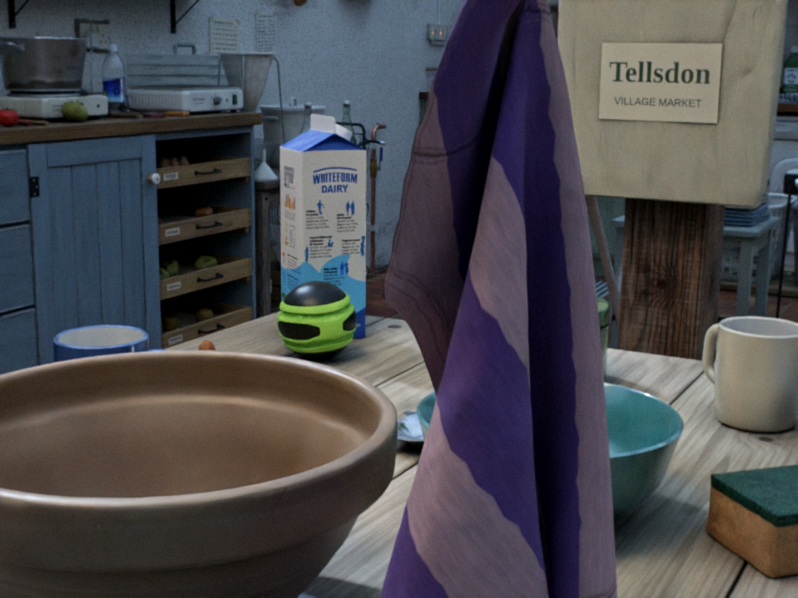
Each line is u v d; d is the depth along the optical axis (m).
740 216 3.312
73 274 3.201
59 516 0.528
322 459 0.737
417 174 0.495
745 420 1.039
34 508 0.530
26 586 0.566
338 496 0.581
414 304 0.532
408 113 6.023
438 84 0.476
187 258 4.109
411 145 6.093
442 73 0.474
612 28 1.498
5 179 2.938
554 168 0.508
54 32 3.761
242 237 3.993
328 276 1.340
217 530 0.539
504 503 0.487
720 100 1.447
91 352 0.950
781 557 0.743
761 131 1.433
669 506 0.867
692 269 1.571
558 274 0.517
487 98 0.495
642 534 0.815
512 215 0.485
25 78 3.216
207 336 1.375
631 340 1.632
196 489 0.772
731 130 1.446
